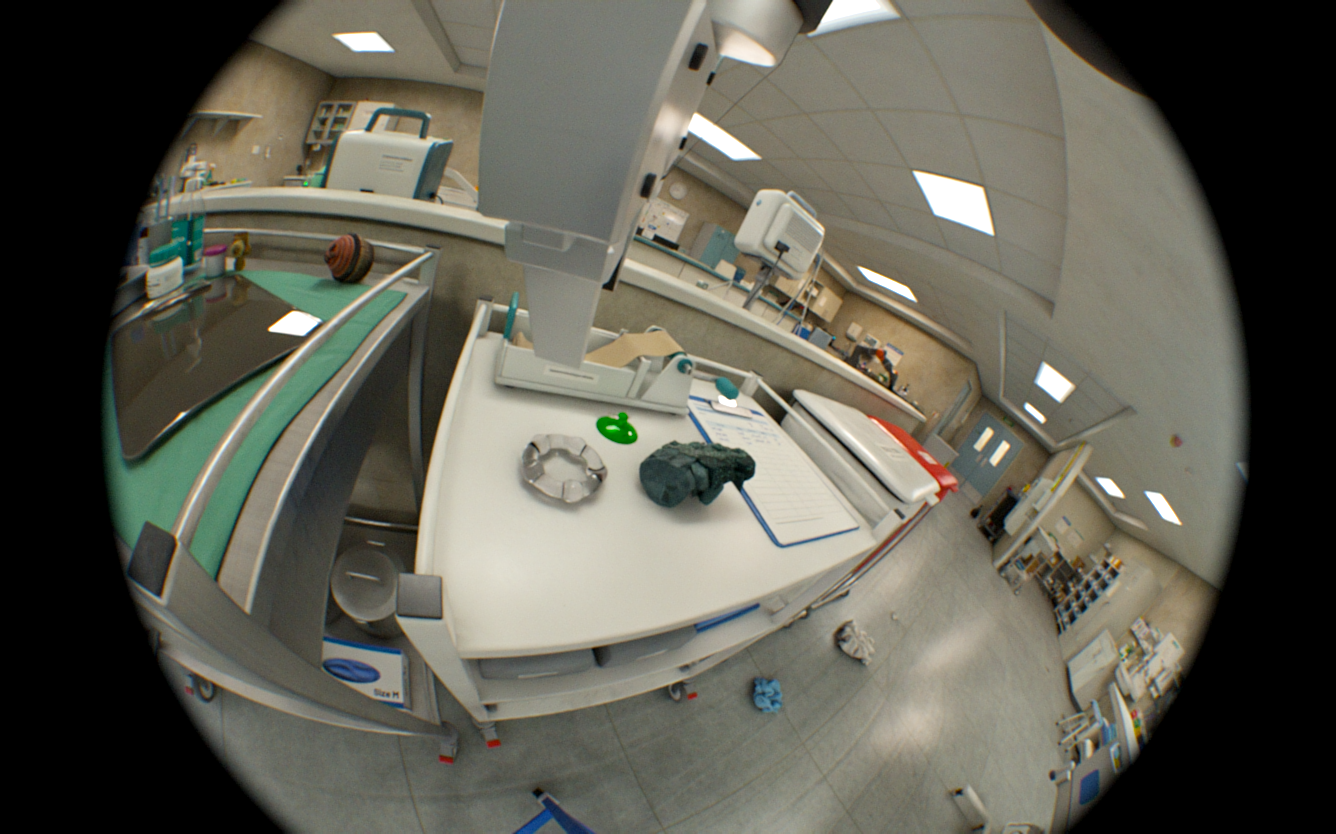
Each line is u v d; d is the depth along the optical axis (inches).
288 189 7.45
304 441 4.09
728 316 26.65
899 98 33.93
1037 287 53.05
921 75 23.89
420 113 14.50
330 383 5.66
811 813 16.72
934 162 46.62
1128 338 21.45
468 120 94.47
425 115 14.93
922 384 203.57
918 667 44.06
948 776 18.04
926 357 201.74
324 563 5.25
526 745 18.61
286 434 3.80
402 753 10.74
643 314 24.81
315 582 4.45
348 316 5.64
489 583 6.59
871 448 27.25
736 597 9.75
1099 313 28.53
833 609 53.71
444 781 10.76
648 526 10.98
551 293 3.35
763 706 30.73
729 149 112.24
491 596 6.34
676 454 12.92
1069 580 114.37
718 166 142.06
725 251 184.32
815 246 35.86
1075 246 24.11
